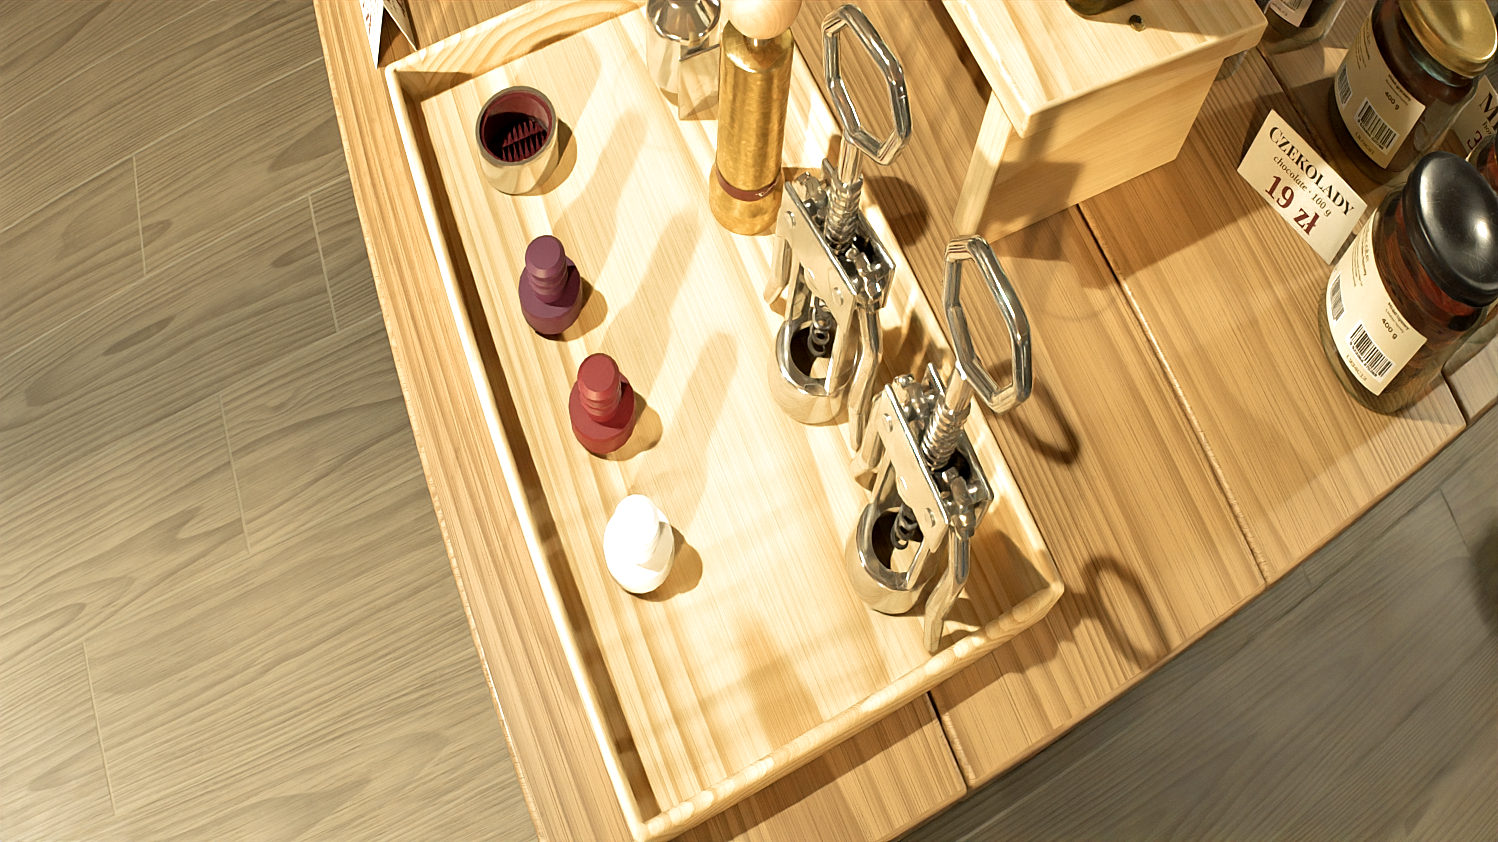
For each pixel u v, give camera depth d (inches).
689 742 17.72
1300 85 24.71
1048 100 17.97
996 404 13.20
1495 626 54.31
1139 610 19.47
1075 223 22.42
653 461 19.45
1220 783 50.09
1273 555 20.09
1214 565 19.92
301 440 52.27
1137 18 18.82
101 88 59.15
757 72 17.93
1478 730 51.91
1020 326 12.24
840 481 19.63
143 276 54.70
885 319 20.90
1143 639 19.27
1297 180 22.52
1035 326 21.43
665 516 19.10
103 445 50.88
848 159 15.24
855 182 15.68
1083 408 20.87
